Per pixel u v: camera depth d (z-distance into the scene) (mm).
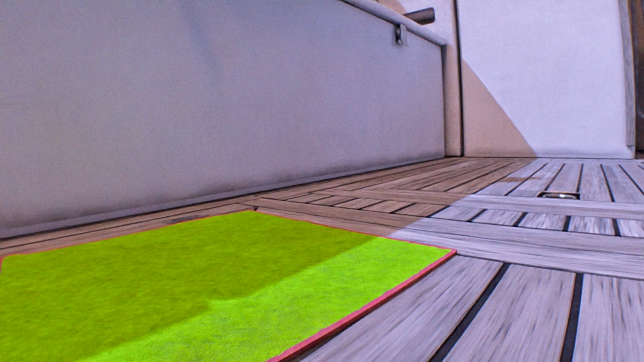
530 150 1177
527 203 440
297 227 378
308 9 748
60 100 401
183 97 538
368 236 330
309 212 464
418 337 160
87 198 434
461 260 257
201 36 556
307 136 760
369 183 719
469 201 477
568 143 1086
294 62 722
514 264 239
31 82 372
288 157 719
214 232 369
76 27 408
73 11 402
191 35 542
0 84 344
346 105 863
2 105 348
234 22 604
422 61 1193
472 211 415
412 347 152
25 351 139
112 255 294
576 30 1017
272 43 674
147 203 500
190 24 539
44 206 391
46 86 386
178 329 171
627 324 141
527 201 452
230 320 181
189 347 154
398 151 1071
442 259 255
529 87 1153
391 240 313
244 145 634
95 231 395
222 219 432
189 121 549
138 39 476
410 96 1125
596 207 384
